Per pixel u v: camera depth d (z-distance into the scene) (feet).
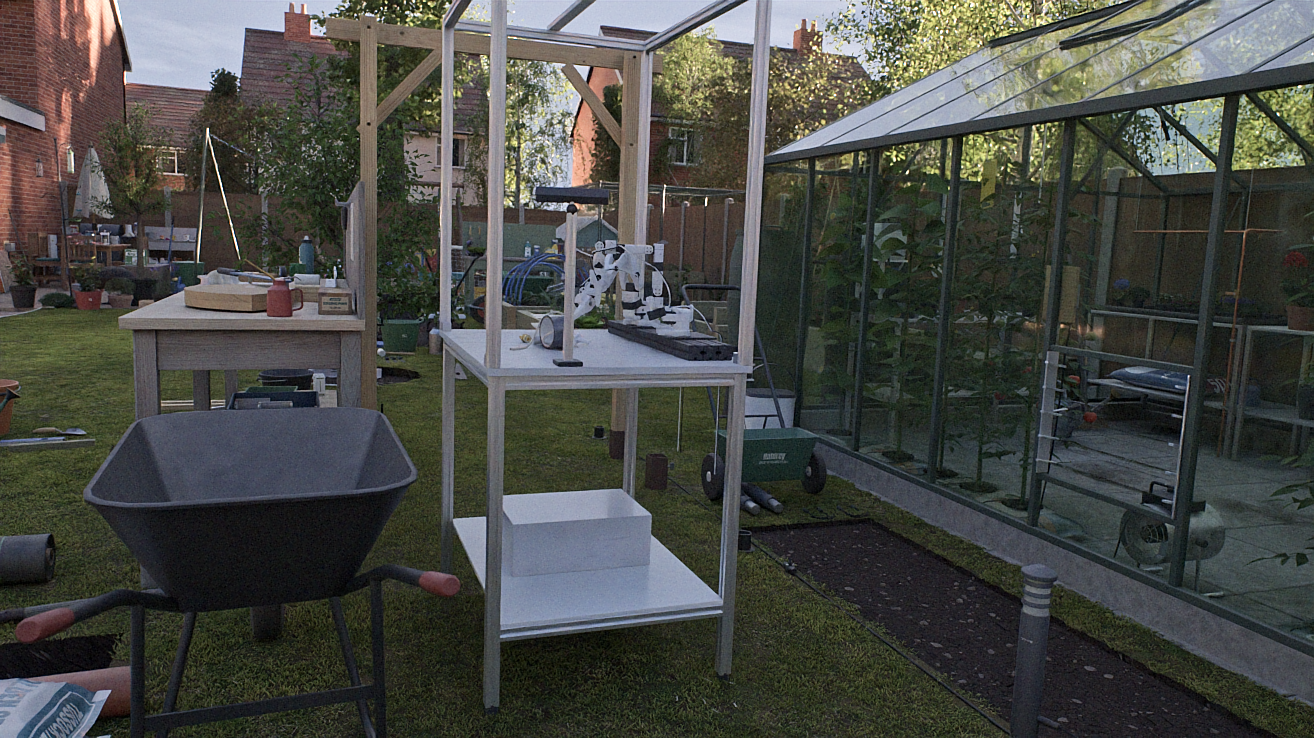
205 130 39.605
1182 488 9.176
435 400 20.727
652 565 8.561
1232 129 8.704
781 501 13.560
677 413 20.323
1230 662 8.688
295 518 5.846
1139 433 20.244
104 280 41.550
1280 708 7.754
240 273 11.995
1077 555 10.465
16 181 49.589
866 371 20.532
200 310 9.967
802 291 16.549
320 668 7.862
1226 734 7.521
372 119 13.770
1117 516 13.568
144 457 7.270
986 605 10.097
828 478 15.119
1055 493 14.758
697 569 10.575
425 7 70.883
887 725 7.296
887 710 7.511
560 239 61.583
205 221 60.775
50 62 55.745
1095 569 10.219
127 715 6.980
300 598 6.332
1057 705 7.898
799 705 7.558
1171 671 8.452
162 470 7.498
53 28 56.389
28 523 11.211
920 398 14.926
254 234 21.904
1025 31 18.629
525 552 8.129
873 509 13.387
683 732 7.063
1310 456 8.647
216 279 12.993
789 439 13.524
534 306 33.025
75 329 31.362
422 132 73.996
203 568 5.870
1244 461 17.765
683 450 16.715
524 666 8.000
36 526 11.162
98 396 19.472
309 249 16.590
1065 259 25.265
